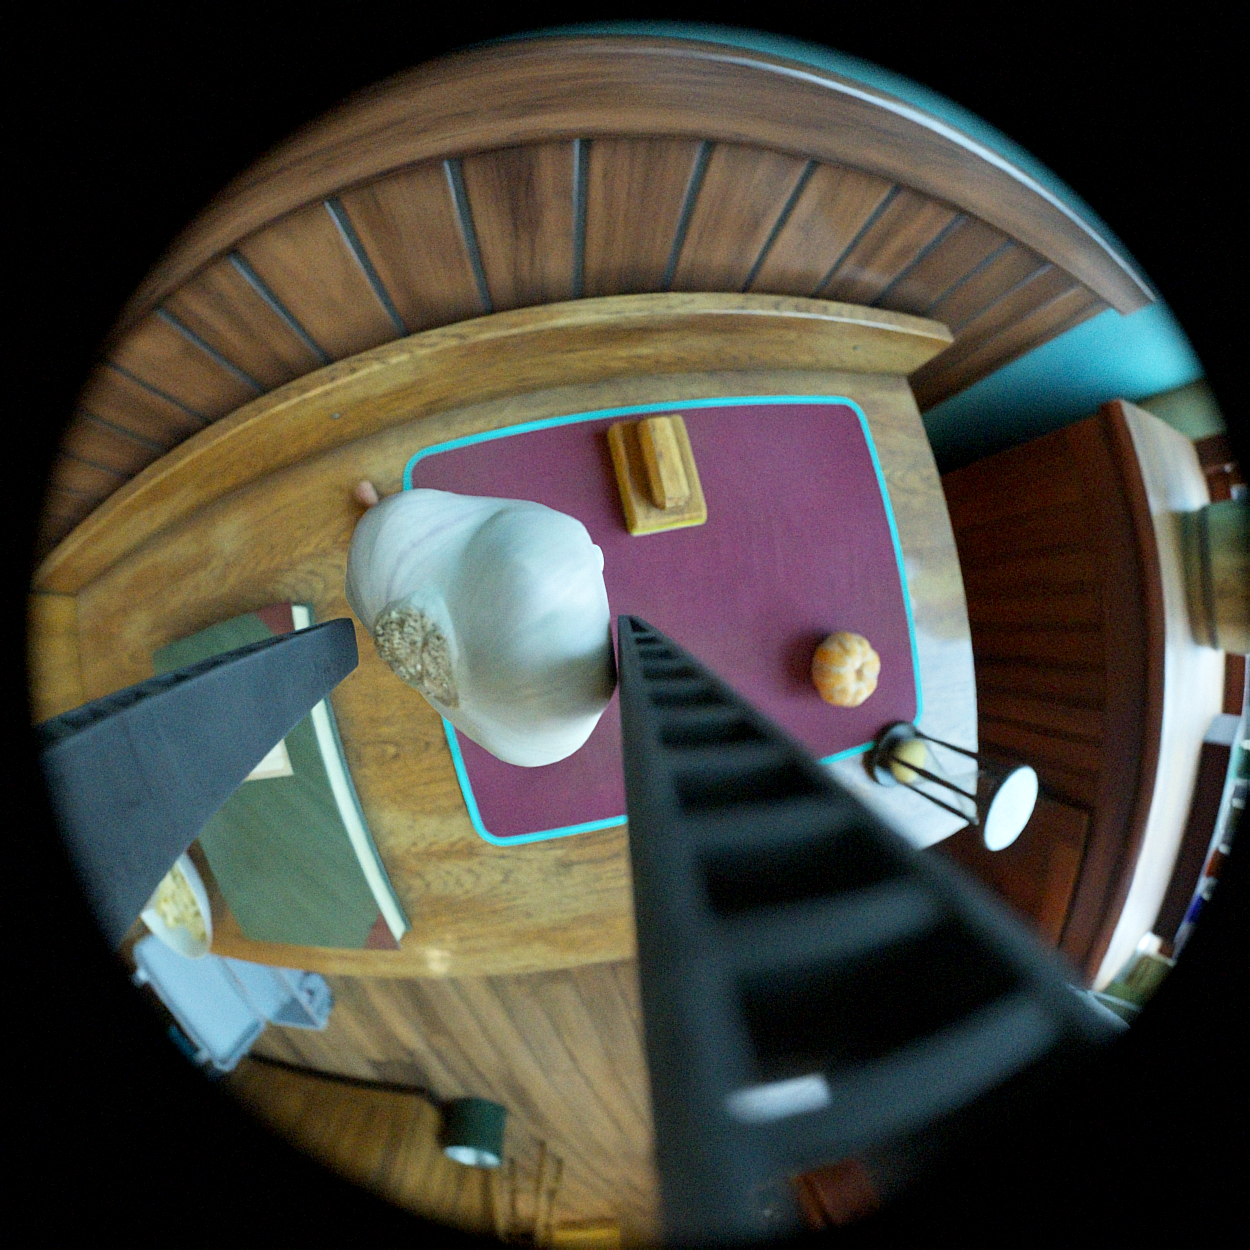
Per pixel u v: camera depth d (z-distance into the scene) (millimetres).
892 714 371
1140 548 264
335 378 219
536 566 69
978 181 106
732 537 347
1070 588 405
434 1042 1055
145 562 267
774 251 224
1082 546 371
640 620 92
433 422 315
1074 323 240
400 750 317
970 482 546
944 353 365
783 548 353
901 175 122
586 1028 1129
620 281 246
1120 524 301
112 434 140
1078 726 410
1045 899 427
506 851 330
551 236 188
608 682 79
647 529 328
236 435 213
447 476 316
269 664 63
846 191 157
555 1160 1122
